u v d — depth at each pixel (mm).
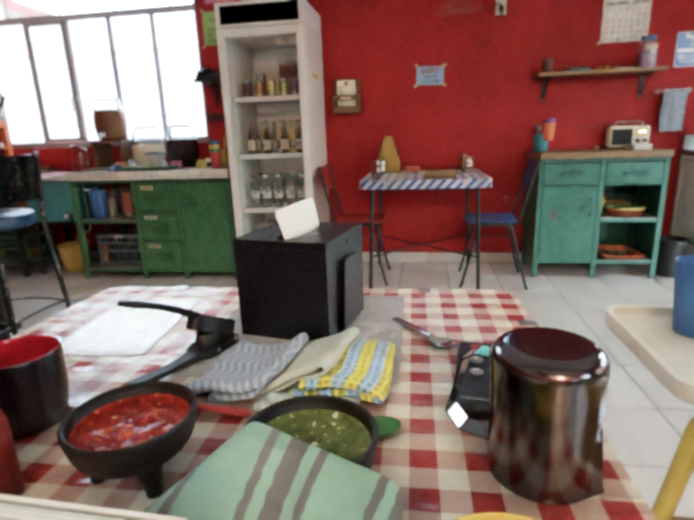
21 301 3255
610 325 651
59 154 4117
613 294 2983
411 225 3811
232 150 3205
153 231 3567
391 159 3441
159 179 3451
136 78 3918
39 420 485
